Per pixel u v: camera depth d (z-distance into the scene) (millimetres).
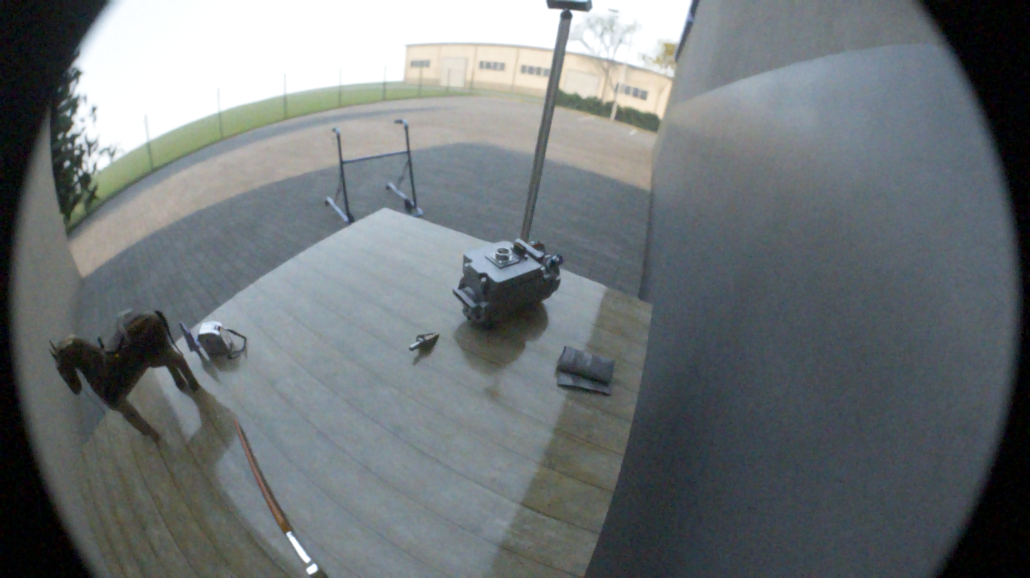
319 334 527
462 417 458
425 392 481
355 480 346
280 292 591
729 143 890
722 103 1067
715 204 937
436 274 725
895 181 143
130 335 211
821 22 213
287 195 2732
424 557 287
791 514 191
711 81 1390
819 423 220
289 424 379
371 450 386
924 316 101
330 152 4115
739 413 411
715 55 1338
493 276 524
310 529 273
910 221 124
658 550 411
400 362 517
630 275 2357
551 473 406
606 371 540
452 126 6471
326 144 4555
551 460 422
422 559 284
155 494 182
